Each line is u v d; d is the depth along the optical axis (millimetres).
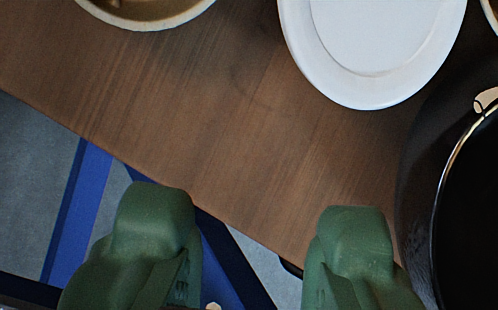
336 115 617
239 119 594
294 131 609
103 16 466
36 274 1483
